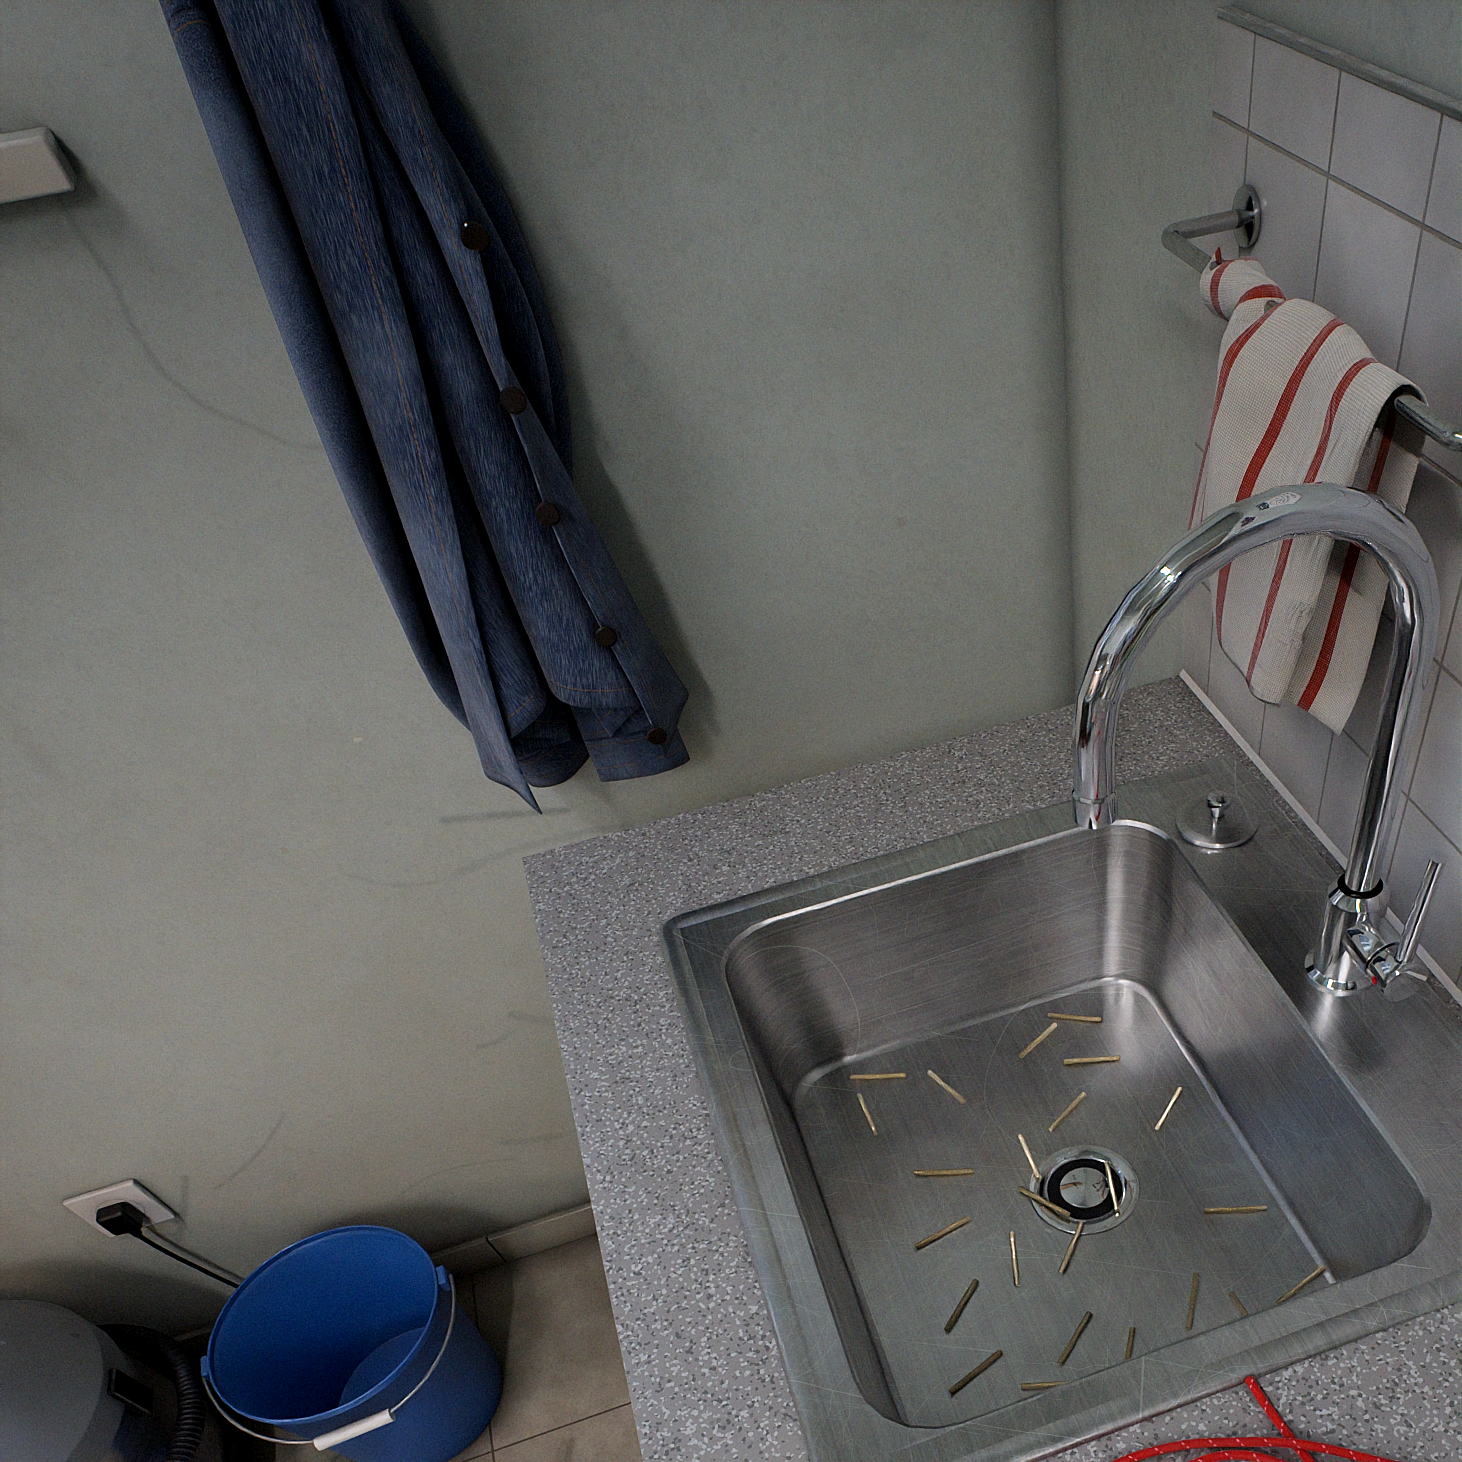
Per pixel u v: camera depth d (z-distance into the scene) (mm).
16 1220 1464
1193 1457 649
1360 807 730
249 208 745
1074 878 999
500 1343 1760
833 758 1364
